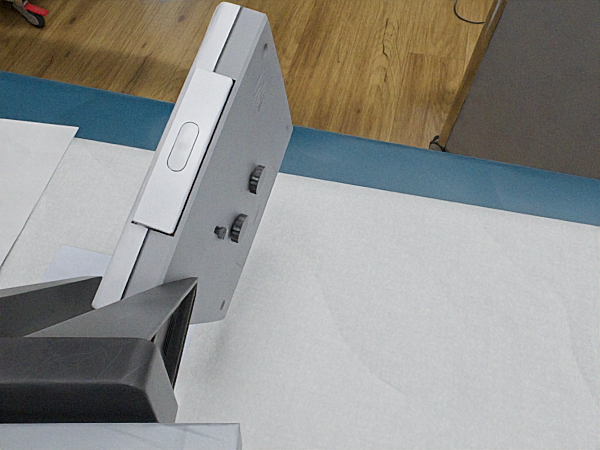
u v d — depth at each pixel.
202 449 0.054
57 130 0.387
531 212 0.334
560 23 0.703
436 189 0.347
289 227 0.331
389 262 0.314
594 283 0.302
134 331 0.071
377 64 1.437
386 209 0.337
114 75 1.451
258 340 0.288
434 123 1.305
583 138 0.753
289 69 1.439
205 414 0.268
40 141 0.381
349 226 0.330
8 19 1.611
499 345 0.283
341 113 1.337
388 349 0.283
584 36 0.676
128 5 1.632
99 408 0.060
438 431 0.259
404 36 1.500
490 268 0.310
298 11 1.585
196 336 0.291
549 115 0.798
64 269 0.318
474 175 0.353
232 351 0.286
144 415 0.062
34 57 1.506
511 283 0.304
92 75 1.454
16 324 0.110
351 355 0.282
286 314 0.297
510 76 0.843
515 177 0.351
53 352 0.059
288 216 0.336
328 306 0.299
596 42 0.663
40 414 0.061
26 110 0.404
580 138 0.758
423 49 1.465
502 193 0.344
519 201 0.339
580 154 0.772
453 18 1.537
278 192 0.348
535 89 0.802
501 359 0.279
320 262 0.315
